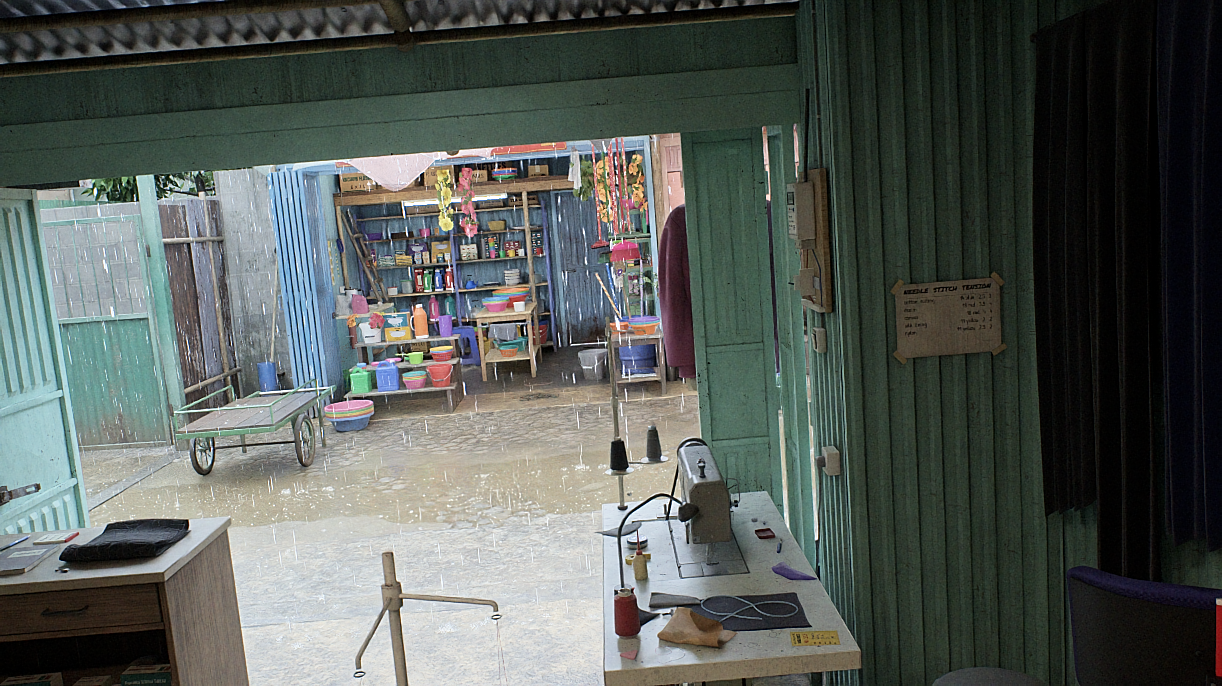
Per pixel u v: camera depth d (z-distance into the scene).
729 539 2.605
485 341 12.288
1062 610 2.916
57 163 3.107
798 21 3.064
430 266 12.661
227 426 6.942
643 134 3.127
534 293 11.537
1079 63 2.310
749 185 3.537
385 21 3.104
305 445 7.414
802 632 2.215
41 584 2.697
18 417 3.562
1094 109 2.235
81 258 10.291
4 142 3.085
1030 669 2.944
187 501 6.766
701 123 3.125
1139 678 1.212
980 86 2.693
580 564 4.935
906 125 2.714
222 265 9.600
